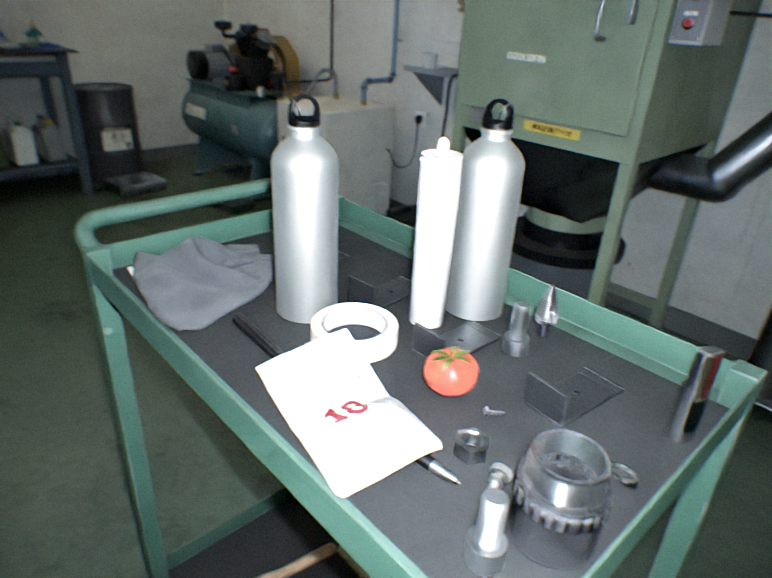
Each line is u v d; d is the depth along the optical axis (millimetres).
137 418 936
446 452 531
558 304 773
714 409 609
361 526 406
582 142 1694
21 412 1736
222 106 3606
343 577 1147
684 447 553
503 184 675
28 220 3143
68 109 3334
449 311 765
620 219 1676
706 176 1829
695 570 1351
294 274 699
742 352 2196
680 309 2335
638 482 503
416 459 512
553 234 2051
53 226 3082
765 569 1363
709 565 1366
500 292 744
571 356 689
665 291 2260
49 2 3547
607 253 1731
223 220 941
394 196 3447
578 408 594
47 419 1714
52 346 2060
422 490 488
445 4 2774
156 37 4041
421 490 488
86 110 3581
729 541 1431
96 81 3883
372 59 3270
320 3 3472
